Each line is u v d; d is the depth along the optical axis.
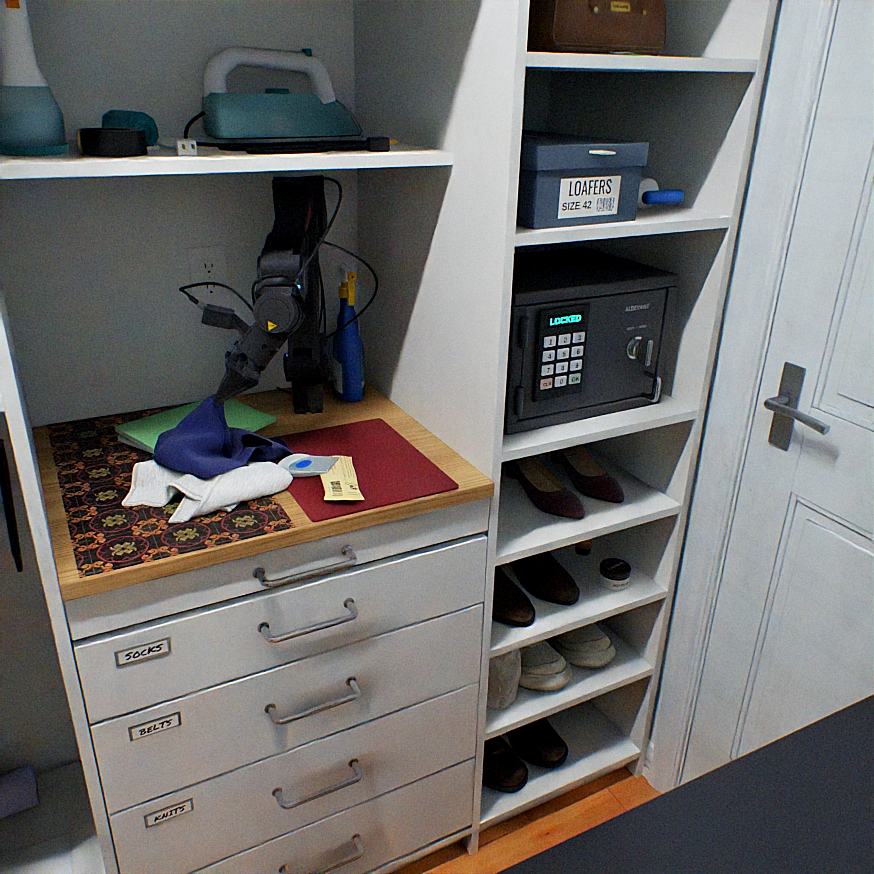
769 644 1.504
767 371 1.387
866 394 1.233
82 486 1.272
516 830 1.754
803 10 1.194
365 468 1.342
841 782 0.962
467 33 1.151
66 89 1.309
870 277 1.194
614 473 1.707
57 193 1.359
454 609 1.395
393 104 1.395
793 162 1.260
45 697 1.704
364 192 1.572
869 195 1.174
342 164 1.168
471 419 1.347
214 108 1.295
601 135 1.602
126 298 1.475
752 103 1.280
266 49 1.333
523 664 1.681
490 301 1.225
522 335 1.297
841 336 1.258
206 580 1.140
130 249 1.446
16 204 1.337
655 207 1.437
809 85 1.213
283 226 1.303
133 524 1.168
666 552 1.652
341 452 1.397
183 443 1.248
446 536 1.322
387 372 1.630
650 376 1.461
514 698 1.627
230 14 1.379
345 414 1.564
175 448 1.243
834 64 1.182
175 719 1.203
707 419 1.531
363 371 1.609
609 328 1.395
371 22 1.414
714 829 0.898
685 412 1.489
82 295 1.438
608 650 1.730
